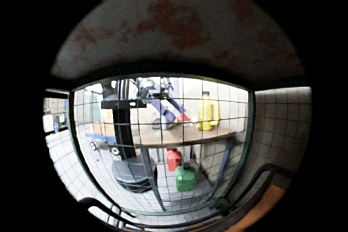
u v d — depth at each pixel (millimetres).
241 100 324
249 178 185
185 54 124
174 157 695
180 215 247
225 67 154
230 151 348
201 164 736
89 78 97
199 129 412
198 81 816
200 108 398
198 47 100
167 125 435
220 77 169
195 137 303
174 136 321
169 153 747
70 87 68
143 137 295
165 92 306
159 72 140
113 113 659
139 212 141
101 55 69
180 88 1643
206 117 378
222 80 172
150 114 2391
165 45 96
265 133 180
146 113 2362
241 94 320
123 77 135
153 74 146
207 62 147
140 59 127
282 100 100
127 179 441
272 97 147
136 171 586
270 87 127
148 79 285
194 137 304
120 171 512
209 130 384
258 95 219
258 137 214
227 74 175
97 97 4148
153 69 136
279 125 114
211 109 378
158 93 268
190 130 408
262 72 112
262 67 93
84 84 93
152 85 281
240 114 335
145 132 364
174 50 111
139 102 651
